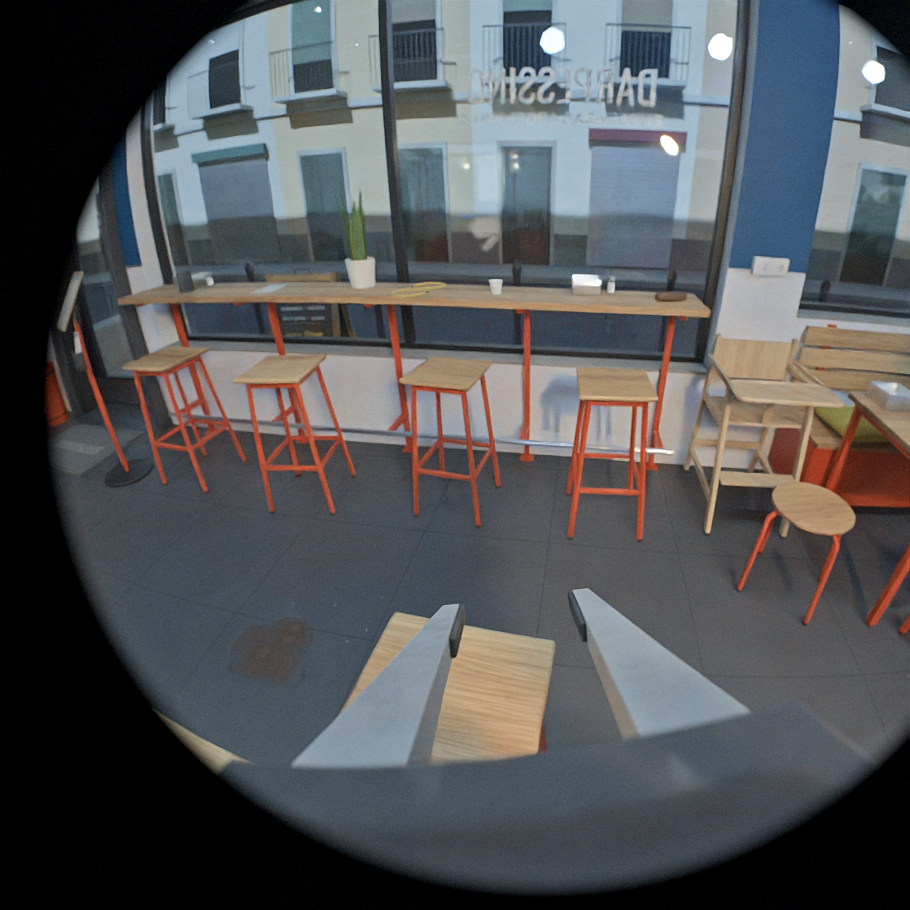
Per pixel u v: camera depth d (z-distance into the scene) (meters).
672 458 2.604
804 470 2.081
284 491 2.290
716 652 1.496
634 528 2.101
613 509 2.227
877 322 2.110
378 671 0.694
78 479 2.230
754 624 1.599
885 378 2.191
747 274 2.102
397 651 0.731
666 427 2.517
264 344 2.654
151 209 2.364
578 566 1.878
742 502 2.286
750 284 2.121
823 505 1.566
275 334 2.449
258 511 2.129
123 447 2.602
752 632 1.567
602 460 2.638
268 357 2.063
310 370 1.937
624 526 2.113
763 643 1.520
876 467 2.015
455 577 1.809
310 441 1.977
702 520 2.157
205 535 1.943
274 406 2.746
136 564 1.722
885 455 1.981
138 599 1.551
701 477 2.188
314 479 2.401
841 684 1.344
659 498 2.314
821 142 1.801
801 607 1.660
